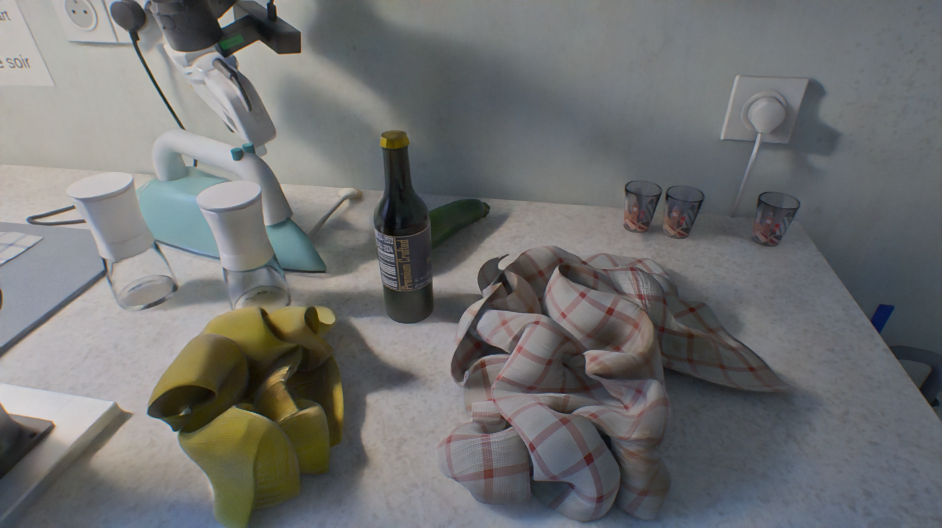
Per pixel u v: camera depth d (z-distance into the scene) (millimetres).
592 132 714
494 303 482
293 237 598
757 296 578
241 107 568
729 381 466
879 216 709
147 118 825
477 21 661
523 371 419
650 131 700
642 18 626
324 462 395
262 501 372
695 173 721
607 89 679
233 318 438
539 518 368
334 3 679
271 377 427
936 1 567
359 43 702
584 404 412
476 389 450
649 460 359
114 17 706
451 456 373
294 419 388
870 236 727
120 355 509
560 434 359
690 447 416
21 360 505
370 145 784
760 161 696
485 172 776
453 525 365
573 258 592
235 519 361
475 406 410
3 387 458
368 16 680
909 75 611
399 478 395
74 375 488
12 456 394
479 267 629
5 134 891
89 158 889
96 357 507
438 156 775
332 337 528
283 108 775
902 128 644
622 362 394
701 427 432
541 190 776
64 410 436
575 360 442
